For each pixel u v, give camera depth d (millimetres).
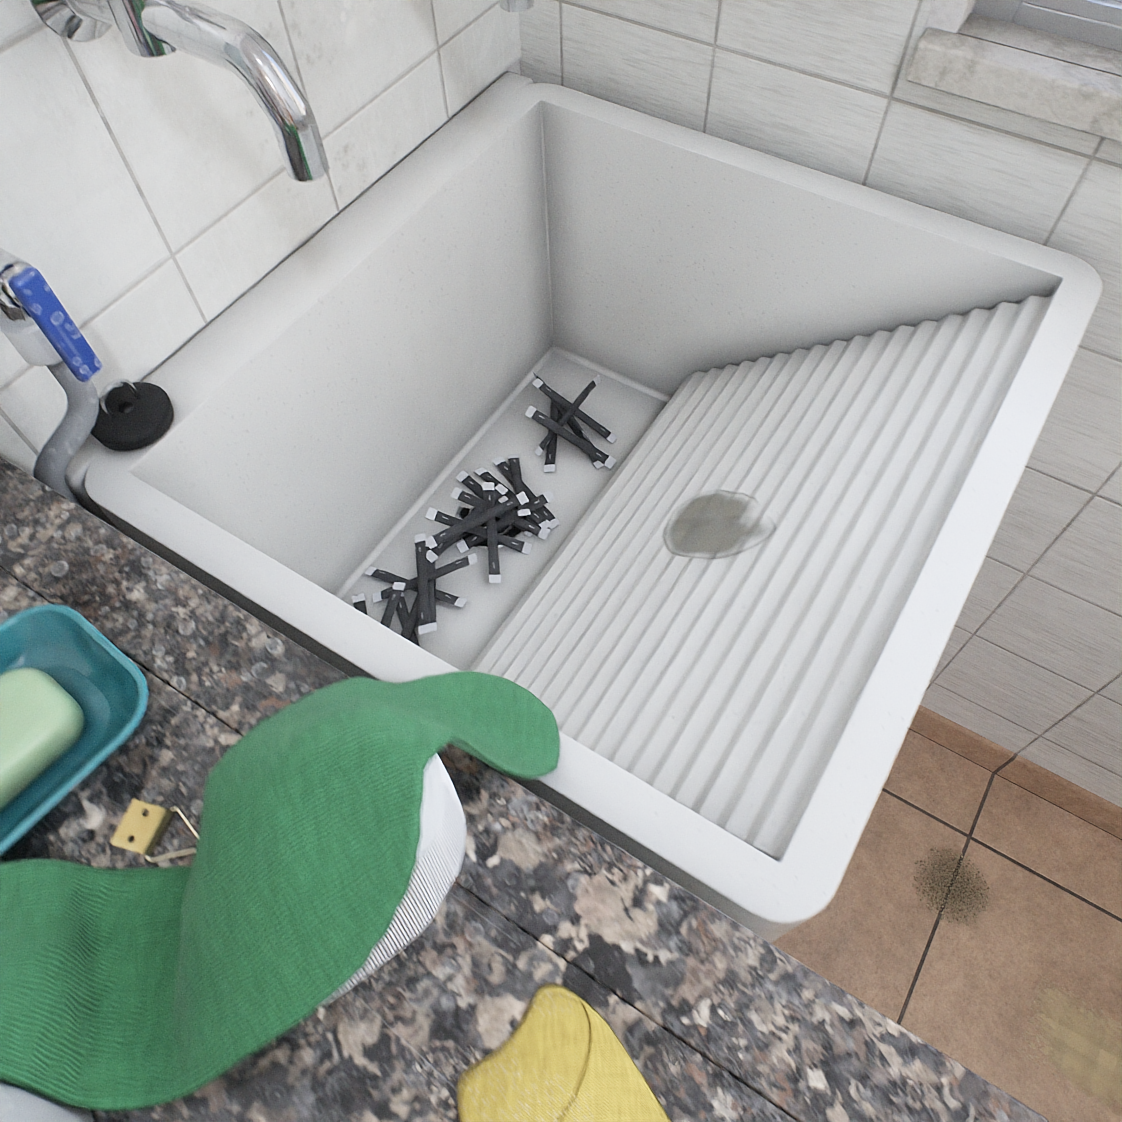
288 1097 319
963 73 591
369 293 684
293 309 631
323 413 702
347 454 757
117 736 373
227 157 576
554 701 640
